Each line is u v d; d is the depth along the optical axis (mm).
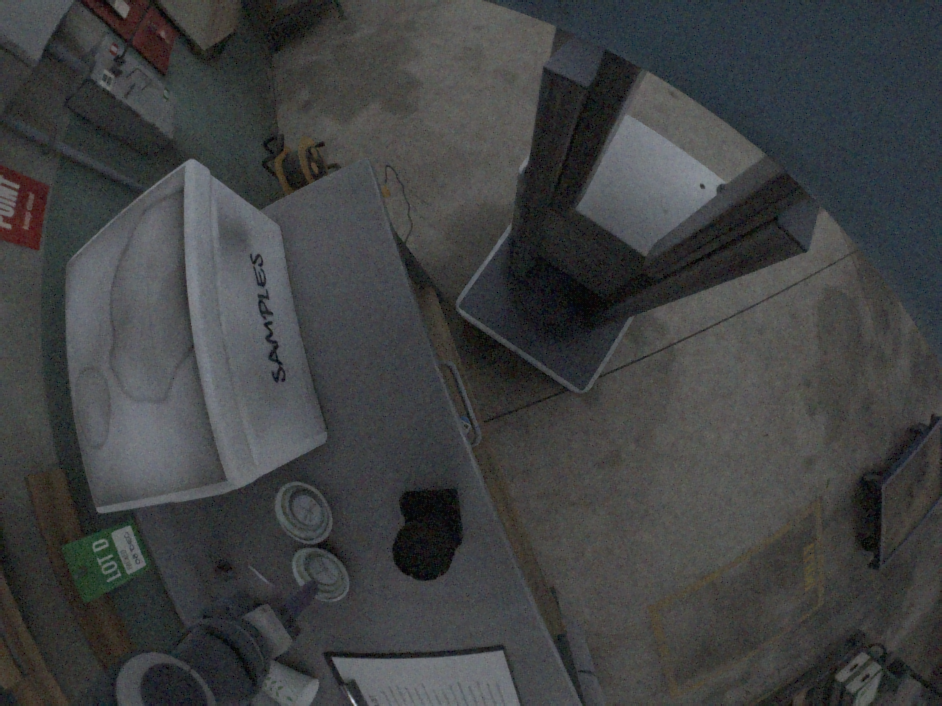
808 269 1265
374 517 398
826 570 1097
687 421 1233
